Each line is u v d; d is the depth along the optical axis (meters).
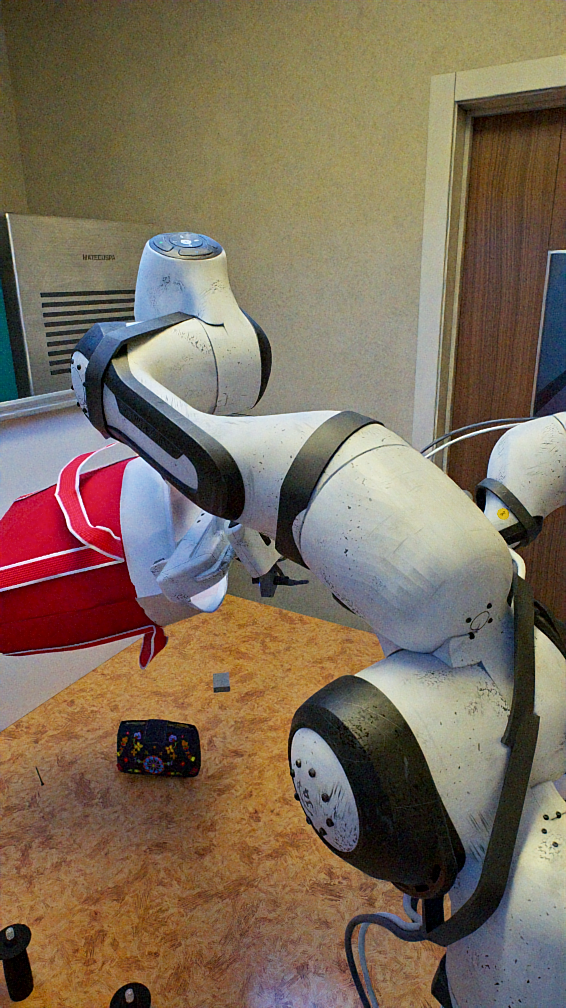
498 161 1.726
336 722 0.347
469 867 0.344
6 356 1.582
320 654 1.743
